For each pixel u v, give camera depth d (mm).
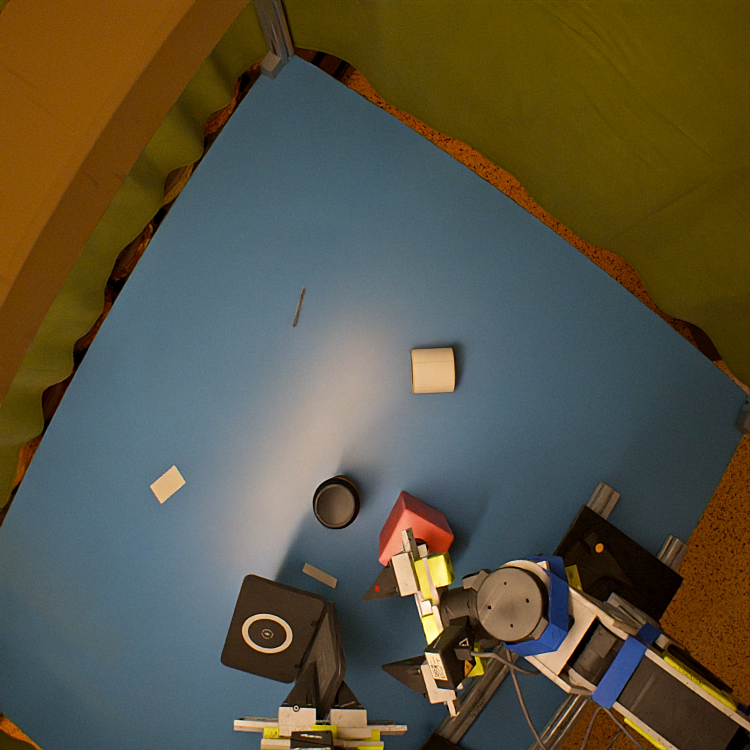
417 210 836
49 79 76
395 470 823
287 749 534
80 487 823
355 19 702
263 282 833
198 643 814
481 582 462
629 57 443
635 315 830
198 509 822
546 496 821
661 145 507
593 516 783
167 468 824
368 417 826
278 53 809
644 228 688
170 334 831
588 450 823
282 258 834
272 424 826
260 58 841
